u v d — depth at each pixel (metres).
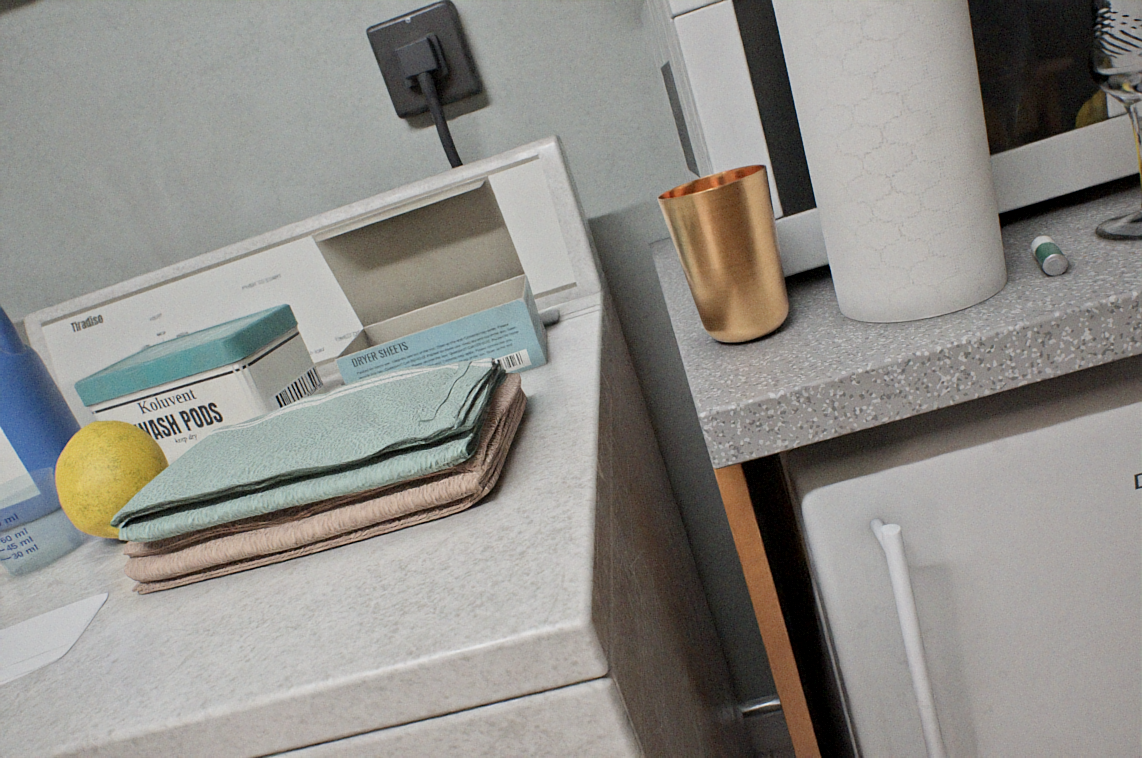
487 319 0.622
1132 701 0.555
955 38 0.434
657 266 0.884
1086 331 0.434
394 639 0.326
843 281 0.517
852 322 0.520
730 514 0.525
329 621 0.357
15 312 1.100
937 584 0.525
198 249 1.062
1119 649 0.540
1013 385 0.446
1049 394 0.496
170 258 1.068
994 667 0.548
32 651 0.426
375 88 0.984
